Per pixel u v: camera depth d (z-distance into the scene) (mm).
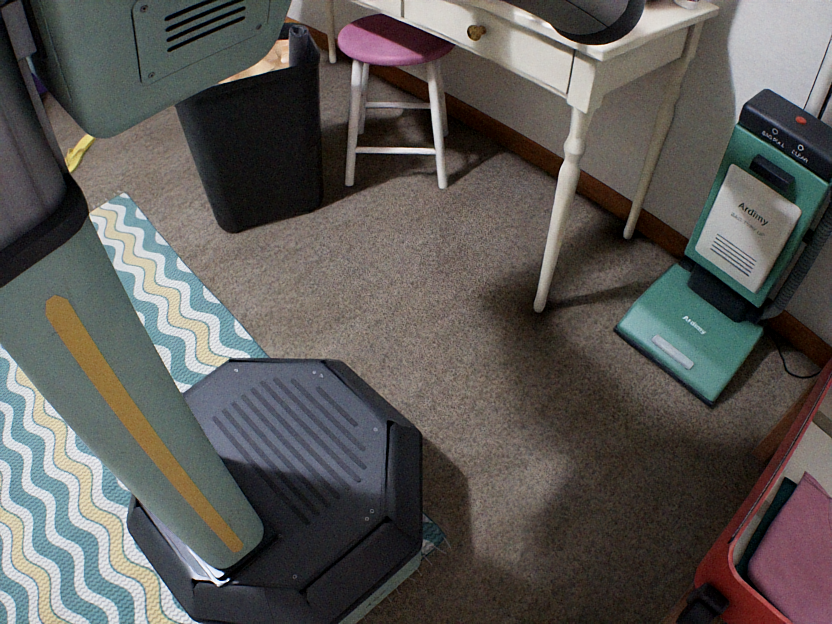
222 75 383
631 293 1563
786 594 590
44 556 1078
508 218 1729
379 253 1636
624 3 432
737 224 1166
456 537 1165
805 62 1032
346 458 989
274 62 1372
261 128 1436
